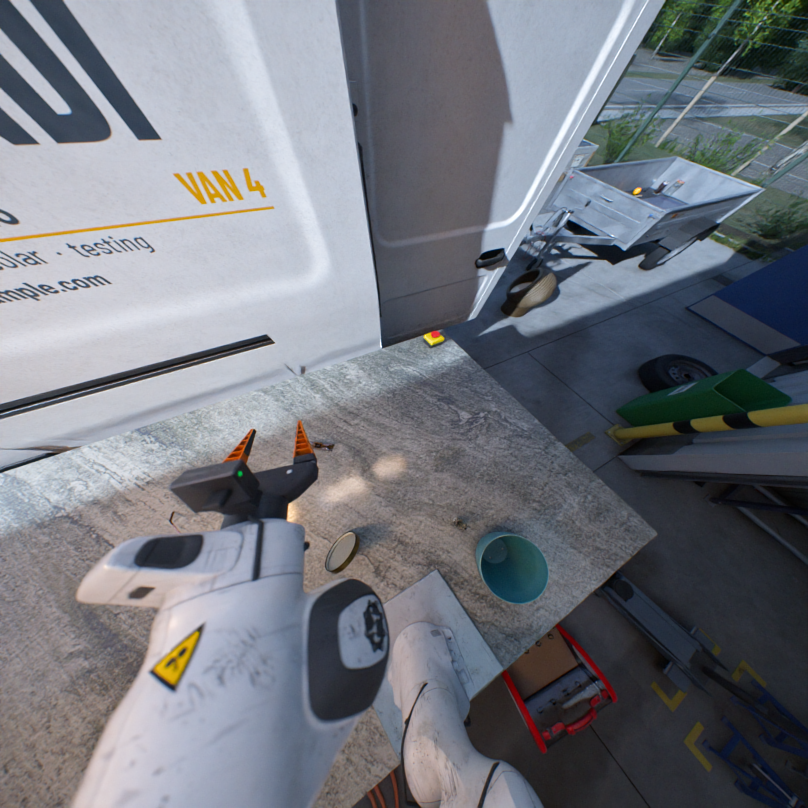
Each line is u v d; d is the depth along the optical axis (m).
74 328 0.439
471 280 1.131
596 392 1.946
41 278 0.365
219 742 0.095
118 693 0.481
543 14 0.432
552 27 0.453
